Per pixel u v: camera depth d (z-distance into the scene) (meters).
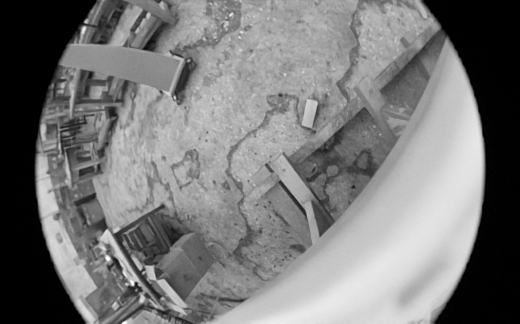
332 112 0.851
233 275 1.512
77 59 0.271
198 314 2.394
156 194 1.562
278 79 0.897
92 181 2.870
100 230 2.695
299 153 0.794
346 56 0.724
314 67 0.810
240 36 0.879
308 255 0.230
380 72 0.663
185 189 1.377
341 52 0.726
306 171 0.987
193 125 1.172
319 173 0.970
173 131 1.257
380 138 0.774
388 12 0.491
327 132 0.723
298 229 1.028
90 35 0.391
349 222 0.149
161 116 1.267
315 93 0.853
